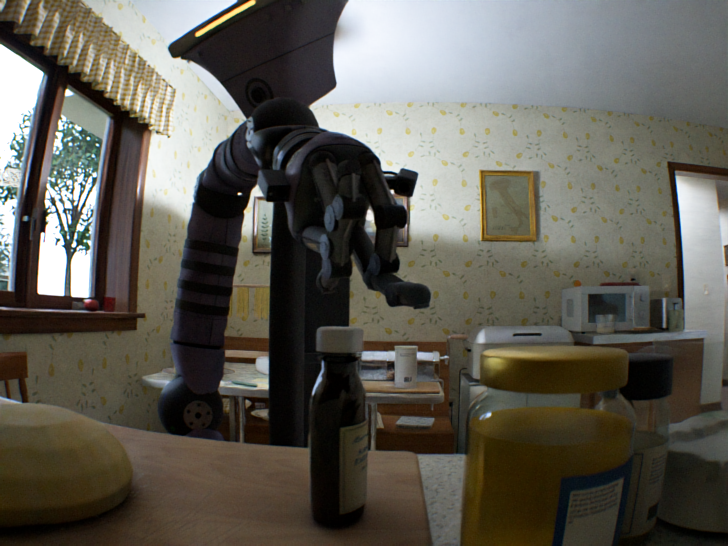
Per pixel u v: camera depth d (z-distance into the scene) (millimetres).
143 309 2130
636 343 2201
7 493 150
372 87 2861
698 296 3739
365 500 230
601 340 2192
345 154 338
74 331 1567
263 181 351
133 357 2019
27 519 152
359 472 223
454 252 2941
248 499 244
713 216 3790
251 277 3051
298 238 363
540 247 2891
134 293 2029
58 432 191
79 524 173
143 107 1876
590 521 141
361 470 225
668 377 198
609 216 2863
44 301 1600
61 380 1477
